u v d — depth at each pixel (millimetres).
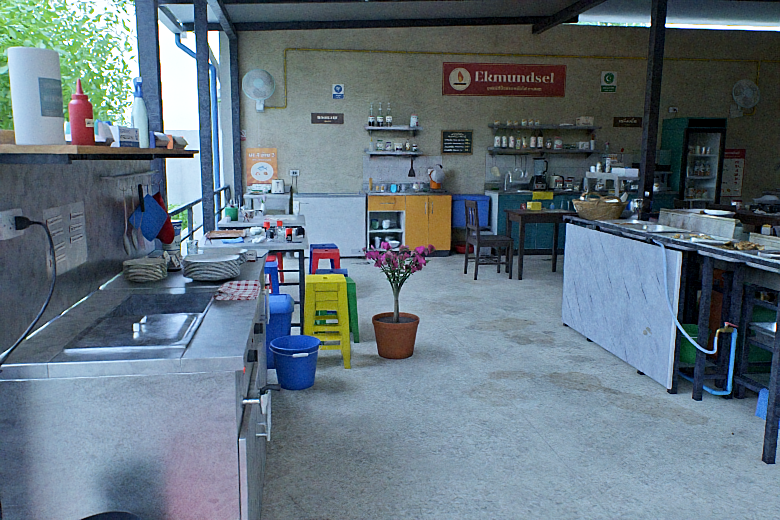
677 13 8781
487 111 9038
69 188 2182
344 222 8380
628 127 9358
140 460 1678
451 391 3771
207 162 5601
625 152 9414
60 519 1675
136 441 1669
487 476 2780
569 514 2492
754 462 2927
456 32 8802
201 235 10865
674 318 3631
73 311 2129
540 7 8264
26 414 1619
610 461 2924
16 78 1539
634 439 3152
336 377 3996
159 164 3529
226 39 8414
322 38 8575
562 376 4038
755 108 9557
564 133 9242
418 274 7429
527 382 3928
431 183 8846
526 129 9156
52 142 1582
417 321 4357
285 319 4086
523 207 7463
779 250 3184
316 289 4066
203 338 1826
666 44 9234
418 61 8796
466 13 8412
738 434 3218
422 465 2874
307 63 8601
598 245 4576
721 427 3299
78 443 1649
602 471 2832
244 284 2442
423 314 5577
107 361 1626
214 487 1718
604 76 9183
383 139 8902
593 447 3062
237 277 2724
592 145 9125
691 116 9463
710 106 9478
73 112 1799
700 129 8815
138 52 3422
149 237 3024
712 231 3877
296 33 8520
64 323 1980
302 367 3743
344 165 8887
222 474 1715
